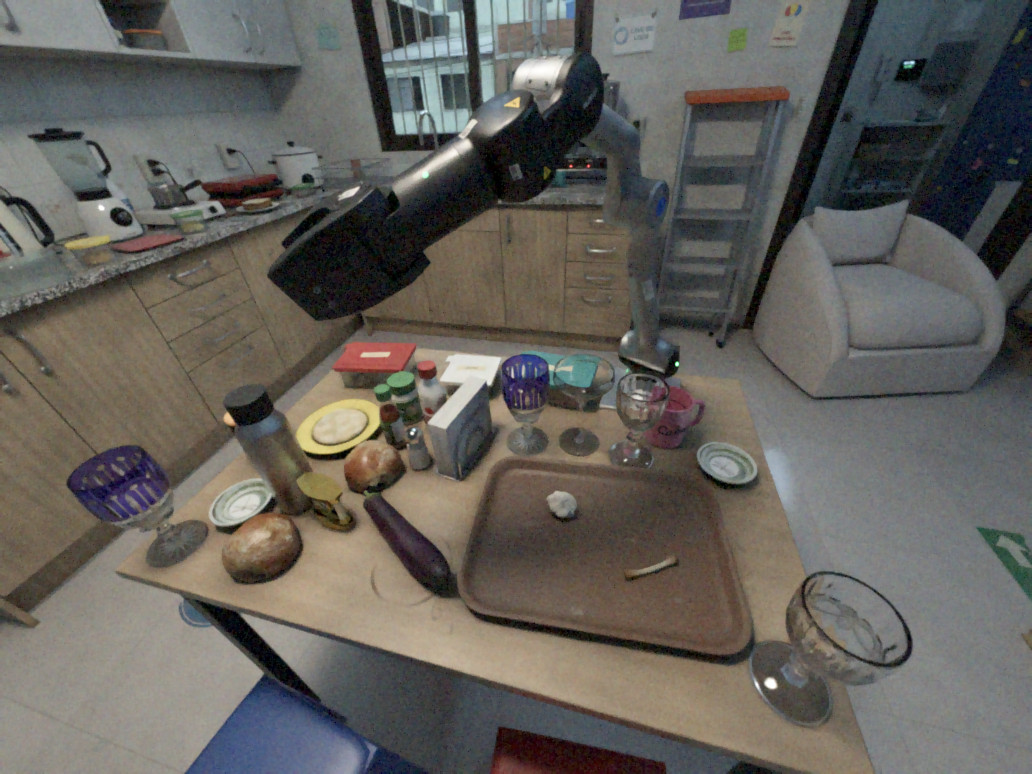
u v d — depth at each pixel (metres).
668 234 2.192
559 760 0.622
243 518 0.659
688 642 0.474
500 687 0.474
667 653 0.483
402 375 0.822
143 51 1.578
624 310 2.177
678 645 0.470
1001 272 2.085
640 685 0.458
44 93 1.541
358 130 2.481
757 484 0.681
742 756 0.411
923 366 1.853
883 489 1.537
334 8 2.148
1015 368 2.124
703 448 0.725
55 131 1.389
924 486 1.540
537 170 0.353
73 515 1.318
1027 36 2.958
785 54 1.827
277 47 2.155
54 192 1.598
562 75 0.337
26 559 1.219
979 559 1.300
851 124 3.886
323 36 2.236
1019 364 2.152
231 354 1.807
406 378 0.812
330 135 2.541
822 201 4.296
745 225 2.134
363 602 0.548
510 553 0.594
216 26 1.836
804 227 2.039
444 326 2.616
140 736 1.023
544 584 0.554
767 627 0.501
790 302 2.036
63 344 1.247
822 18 1.735
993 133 3.146
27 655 1.190
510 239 2.102
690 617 0.511
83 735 1.029
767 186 2.131
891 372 1.869
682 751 0.955
